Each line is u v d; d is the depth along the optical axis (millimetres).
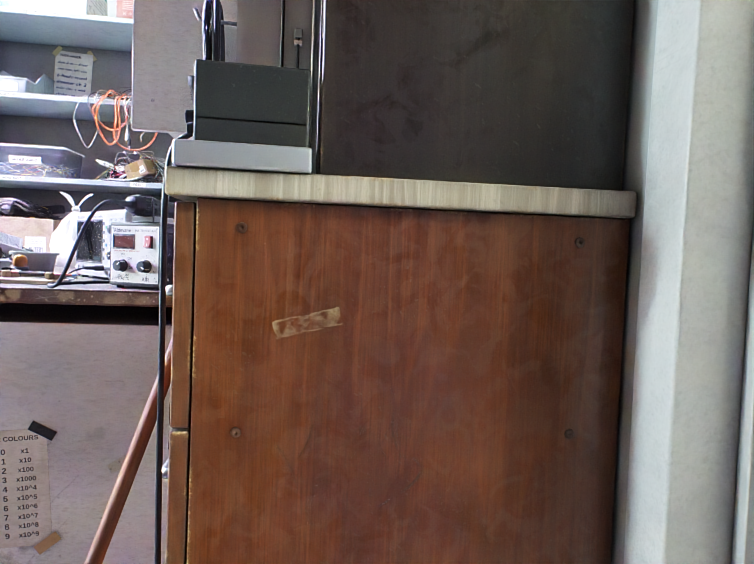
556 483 562
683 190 477
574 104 563
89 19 2137
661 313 501
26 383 1027
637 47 565
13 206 2186
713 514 492
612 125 568
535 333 552
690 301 480
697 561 492
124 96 2238
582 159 567
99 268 1267
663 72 511
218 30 1042
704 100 472
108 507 854
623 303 560
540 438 558
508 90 555
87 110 2273
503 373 550
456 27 546
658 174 512
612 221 555
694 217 476
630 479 540
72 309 1246
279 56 1033
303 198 510
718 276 481
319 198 512
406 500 545
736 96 475
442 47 545
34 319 1062
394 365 537
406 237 533
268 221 517
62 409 1036
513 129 557
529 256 547
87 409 1041
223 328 518
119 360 1043
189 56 1159
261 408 525
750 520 480
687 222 476
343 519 539
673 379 483
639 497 525
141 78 1150
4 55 2412
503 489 556
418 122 546
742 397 487
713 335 484
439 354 542
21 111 2345
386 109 542
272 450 528
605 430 565
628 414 557
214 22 1033
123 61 2466
